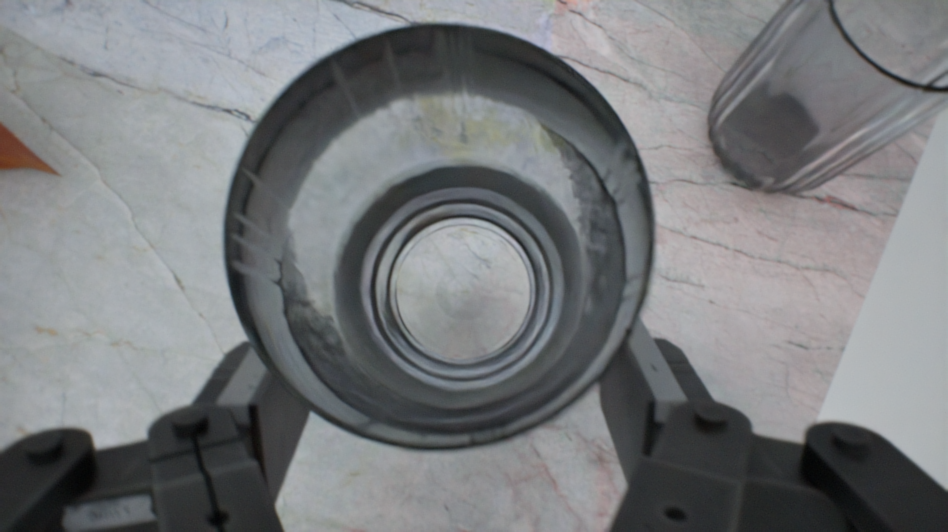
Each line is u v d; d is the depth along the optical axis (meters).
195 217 0.284
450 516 0.263
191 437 0.101
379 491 0.263
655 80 0.321
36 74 0.293
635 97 0.318
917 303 0.308
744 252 0.303
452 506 0.264
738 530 0.104
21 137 0.286
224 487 0.083
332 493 0.261
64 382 0.262
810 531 0.101
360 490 0.262
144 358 0.267
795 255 0.305
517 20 0.323
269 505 0.080
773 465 0.104
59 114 0.290
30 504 0.088
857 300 0.302
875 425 0.291
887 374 0.298
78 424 0.259
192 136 0.293
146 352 0.268
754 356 0.291
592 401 0.280
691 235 0.303
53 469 0.094
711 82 0.324
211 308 0.275
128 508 0.099
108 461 0.104
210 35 0.306
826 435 0.102
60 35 0.299
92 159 0.286
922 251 0.315
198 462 0.096
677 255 0.300
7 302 0.268
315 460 0.264
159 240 0.280
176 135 0.292
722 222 0.306
